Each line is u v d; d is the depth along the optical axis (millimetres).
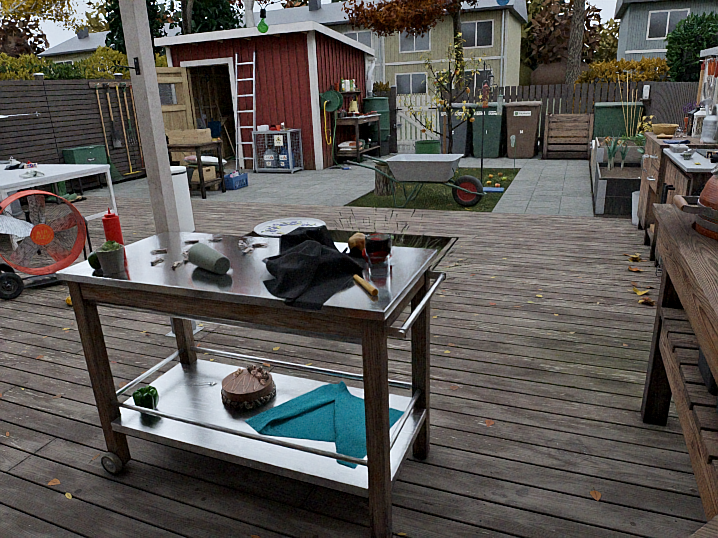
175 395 2126
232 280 1617
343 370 2718
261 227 1881
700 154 3405
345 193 7362
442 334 3060
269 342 3063
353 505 1826
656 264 3961
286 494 1891
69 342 3175
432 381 2577
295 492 1899
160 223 2984
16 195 3991
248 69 9547
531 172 8374
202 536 1721
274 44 9230
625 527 1672
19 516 1831
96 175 8826
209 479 1982
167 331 3269
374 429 1498
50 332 3327
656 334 2054
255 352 2951
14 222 4011
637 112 8898
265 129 9412
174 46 9977
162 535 1731
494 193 7022
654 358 2082
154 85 2782
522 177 7966
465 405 2370
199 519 1793
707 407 1382
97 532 1751
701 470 1316
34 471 2059
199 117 11031
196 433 1879
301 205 6720
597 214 5593
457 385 2531
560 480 1890
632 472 1907
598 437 2111
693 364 1599
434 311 3376
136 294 1698
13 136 7431
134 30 2645
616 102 9249
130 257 1906
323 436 1828
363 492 1591
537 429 2179
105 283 1701
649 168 4389
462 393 2463
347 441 1781
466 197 6304
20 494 1936
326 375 2678
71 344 3148
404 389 2520
